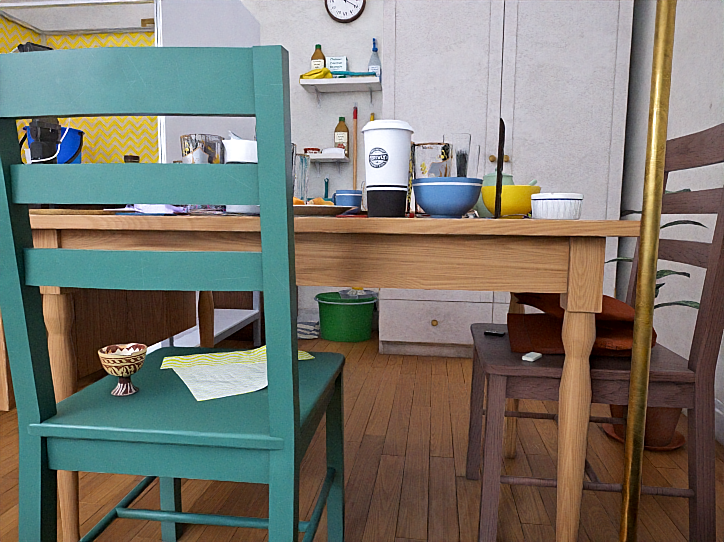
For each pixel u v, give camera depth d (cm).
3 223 66.5
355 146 323.1
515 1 248.5
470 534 121.1
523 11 249.2
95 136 287.8
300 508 131.3
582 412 88.1
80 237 98.9
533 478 106.7
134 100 60.3
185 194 62.9
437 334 271.8
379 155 89.1
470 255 88.7
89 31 279.5
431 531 122.2
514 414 142.8
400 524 124.8
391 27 258.0
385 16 257.9
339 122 320.1
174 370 97.1
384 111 263.1
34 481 72.8
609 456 161.6
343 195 114.9
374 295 308.7
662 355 111.4
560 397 90.2
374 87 312.0
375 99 321.3
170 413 76.3
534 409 200.7
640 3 254.0
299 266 93.3
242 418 74.7
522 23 249.9
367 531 122.0
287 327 65.3
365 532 121.6
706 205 105.5
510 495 138.3
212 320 169.6
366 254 91.3
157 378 92.5
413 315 272.6
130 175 62.9
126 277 65.8
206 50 59.5
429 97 259.9
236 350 112.2
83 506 131.2
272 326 65.5
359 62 320.2
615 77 245.9
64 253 67.2
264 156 61.0
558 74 250.1
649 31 242.2
